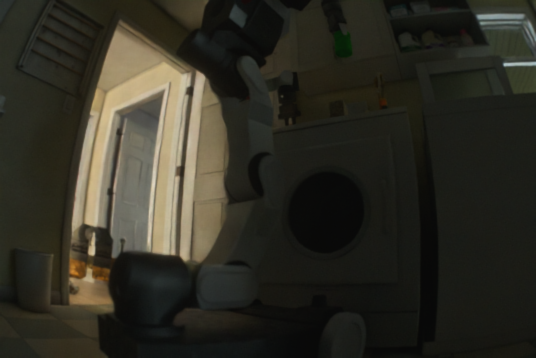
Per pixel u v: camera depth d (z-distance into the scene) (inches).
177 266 28.18
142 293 24.76
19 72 51.06
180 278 27.56
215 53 36.26
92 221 128.51
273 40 42.00
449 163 38.67
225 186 40.04
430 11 67.08
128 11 81.79
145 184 156.91
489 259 32.84
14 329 29.87
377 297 39.69
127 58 122.76
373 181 42.08
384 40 67.37
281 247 46.57
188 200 94.73
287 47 90.46
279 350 26.55
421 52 63.02
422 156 69.37
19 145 52.24
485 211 34.60
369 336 38.69
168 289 26.34
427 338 40.93
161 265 27.03
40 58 55.85
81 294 79.49
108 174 133.66
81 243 82.82
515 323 28.06
